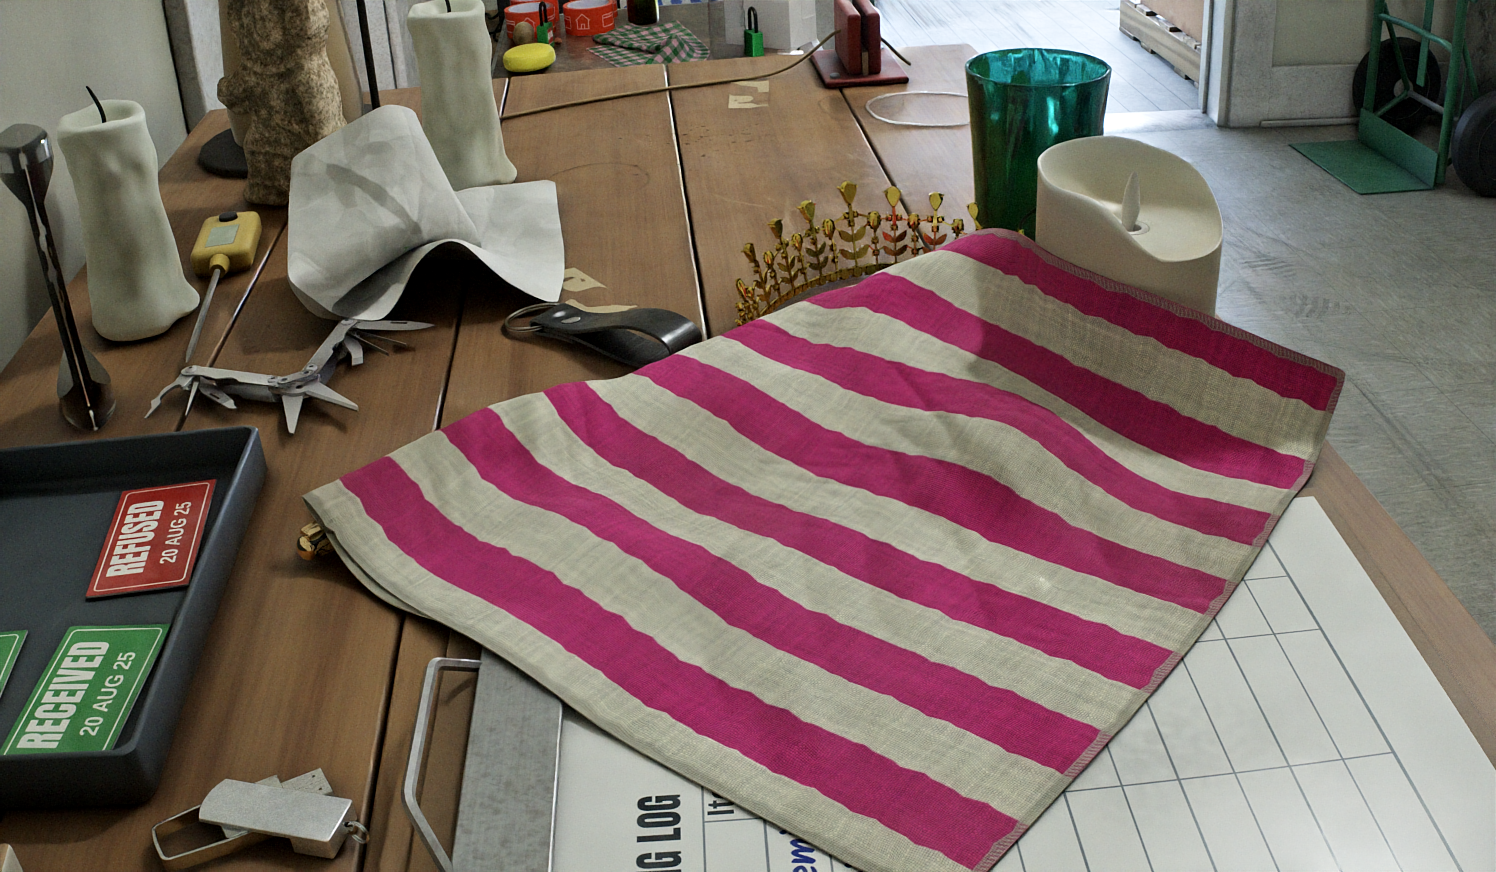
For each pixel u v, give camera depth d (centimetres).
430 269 75.8
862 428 55.8
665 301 70.4
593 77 107.1
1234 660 43.6
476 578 49.4
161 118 104.9
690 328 63.6
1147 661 43.6
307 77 80.6
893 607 46.9
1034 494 50.9
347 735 43.4
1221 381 54.9
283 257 78.8
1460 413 225.7
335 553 52.4
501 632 46.1
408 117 73.0
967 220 77.7
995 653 44.4
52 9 84.0
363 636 47.9
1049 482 51.2
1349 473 53.4
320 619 48.8
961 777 39.7
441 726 43.1
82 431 61.9
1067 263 55.5
